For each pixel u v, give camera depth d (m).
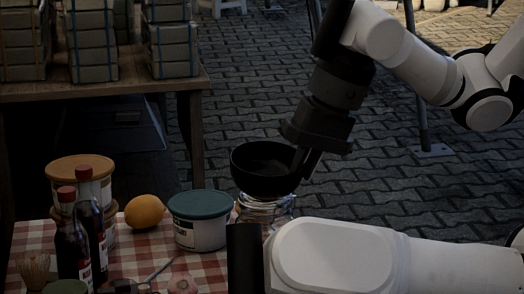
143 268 1.720
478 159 4.347
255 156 1.417
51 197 3.514
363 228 0.765
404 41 1.326
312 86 1.302
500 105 1.363
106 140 4.159
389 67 1.328
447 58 1.369
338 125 1.325
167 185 3.612
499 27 7.215
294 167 1.360
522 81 1.361
